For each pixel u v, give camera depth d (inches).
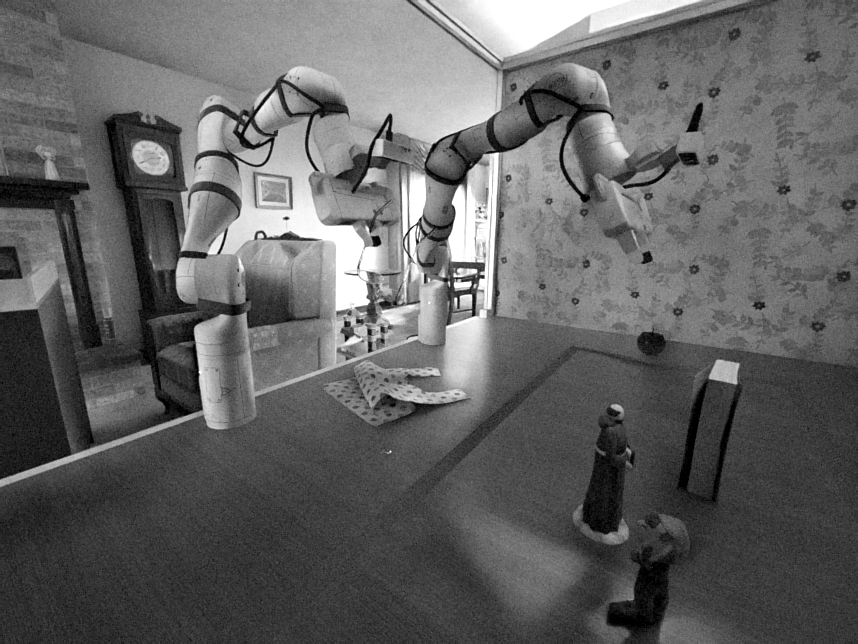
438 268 48.47
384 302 226.83
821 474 23.40
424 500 20.96
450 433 28.03
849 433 28.28
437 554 17.43
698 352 47.72
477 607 14.96
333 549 17.68
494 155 62.33
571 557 17.30
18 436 44.69
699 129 47.08
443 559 17.16
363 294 212.44
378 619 14.47
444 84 137.59
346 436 27.55
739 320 48.07
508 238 64.71
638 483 22.47
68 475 22.98
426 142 224.05
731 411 20.61
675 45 47.02
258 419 30.01
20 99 86.98
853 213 40.68
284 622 14.34
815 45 40.17
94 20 97.14
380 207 28.35
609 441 17.31
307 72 25.46
